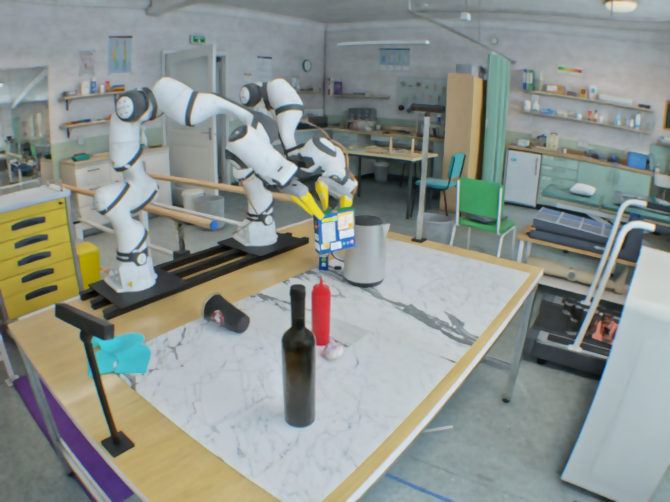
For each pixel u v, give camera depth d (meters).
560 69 5.704
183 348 1.245
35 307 2.515
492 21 6.008
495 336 1.375
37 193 2.542
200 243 4.429
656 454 1.257
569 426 1.922
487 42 6.229
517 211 6.028
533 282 1.752
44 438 1.720
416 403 1.041
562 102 5.857
